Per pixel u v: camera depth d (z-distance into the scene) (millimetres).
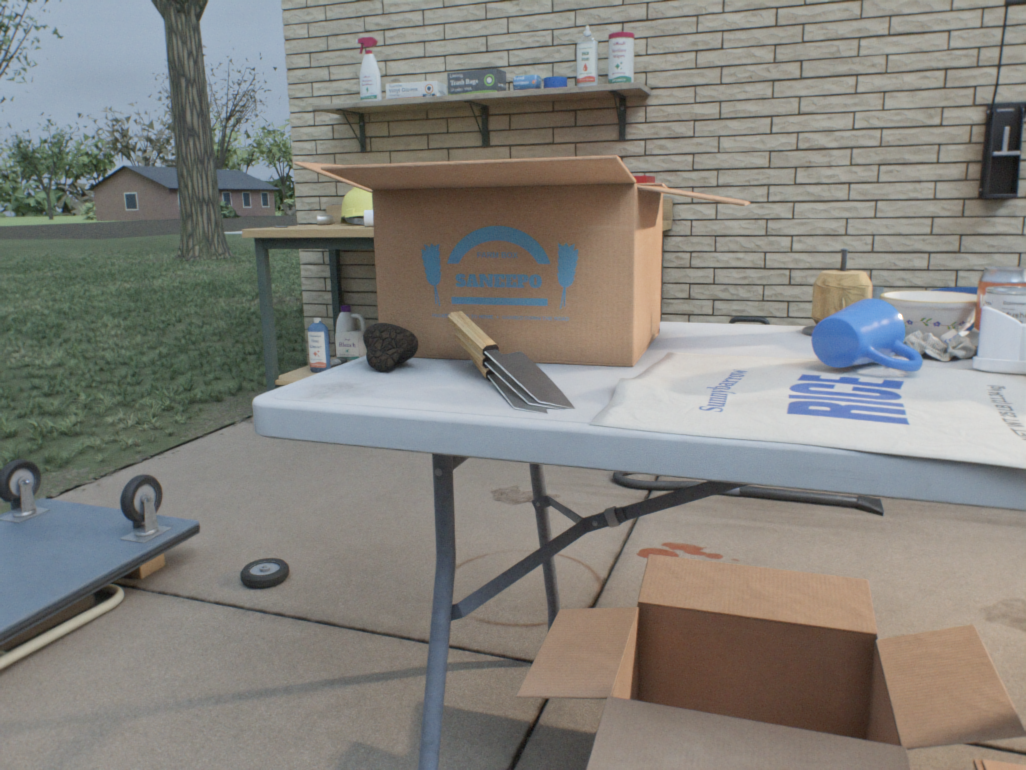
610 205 1086
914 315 1249
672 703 1455
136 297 8686
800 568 2110
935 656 1212
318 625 1874
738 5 3136
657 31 3259
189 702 1593
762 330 1411
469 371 1121
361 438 925
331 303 4055
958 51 2919
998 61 2790
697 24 3211
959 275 3065
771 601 1407
